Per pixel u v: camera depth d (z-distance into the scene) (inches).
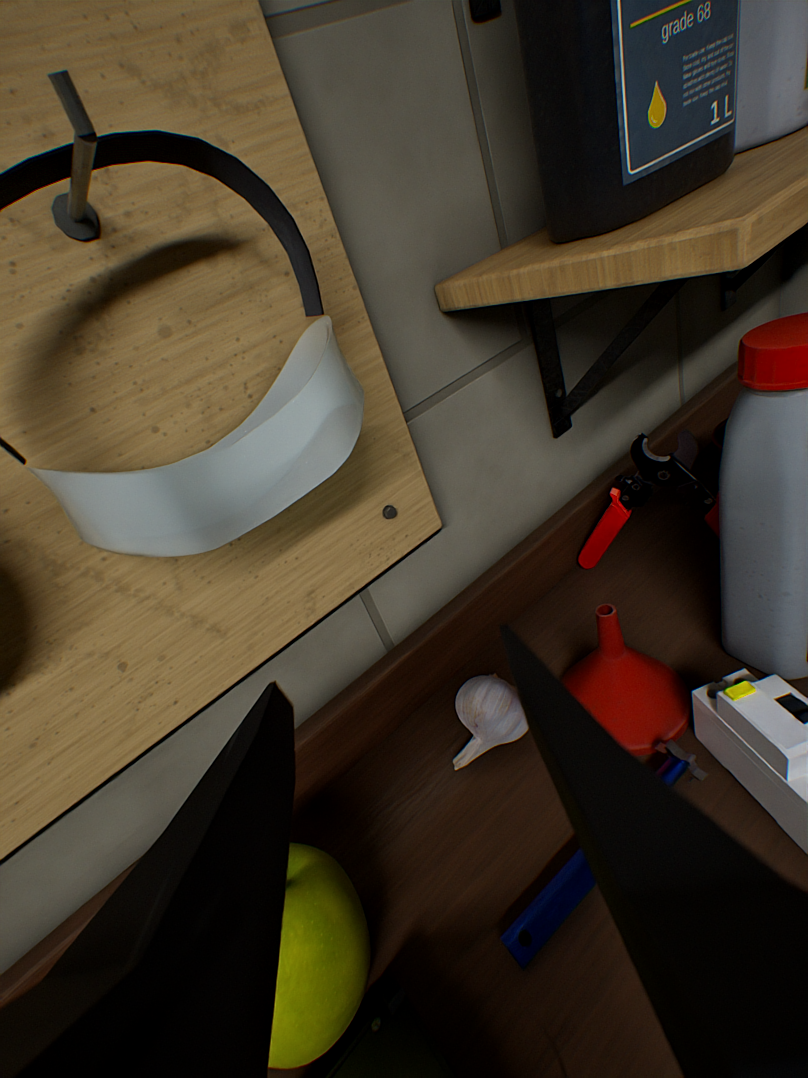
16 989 12.31
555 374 17.97
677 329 21.64
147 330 10.25
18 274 8.97
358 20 11.73
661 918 2.11
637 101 10.24
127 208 9.58
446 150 13.71
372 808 15.24
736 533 12.55
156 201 9.79
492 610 18.37
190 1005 3.11
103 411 10.19
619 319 19.40
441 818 14.26
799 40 12.02
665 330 21.19
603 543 19.01
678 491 16.39
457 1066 10.21
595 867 3.14
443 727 16.67
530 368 17.48
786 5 11.76
